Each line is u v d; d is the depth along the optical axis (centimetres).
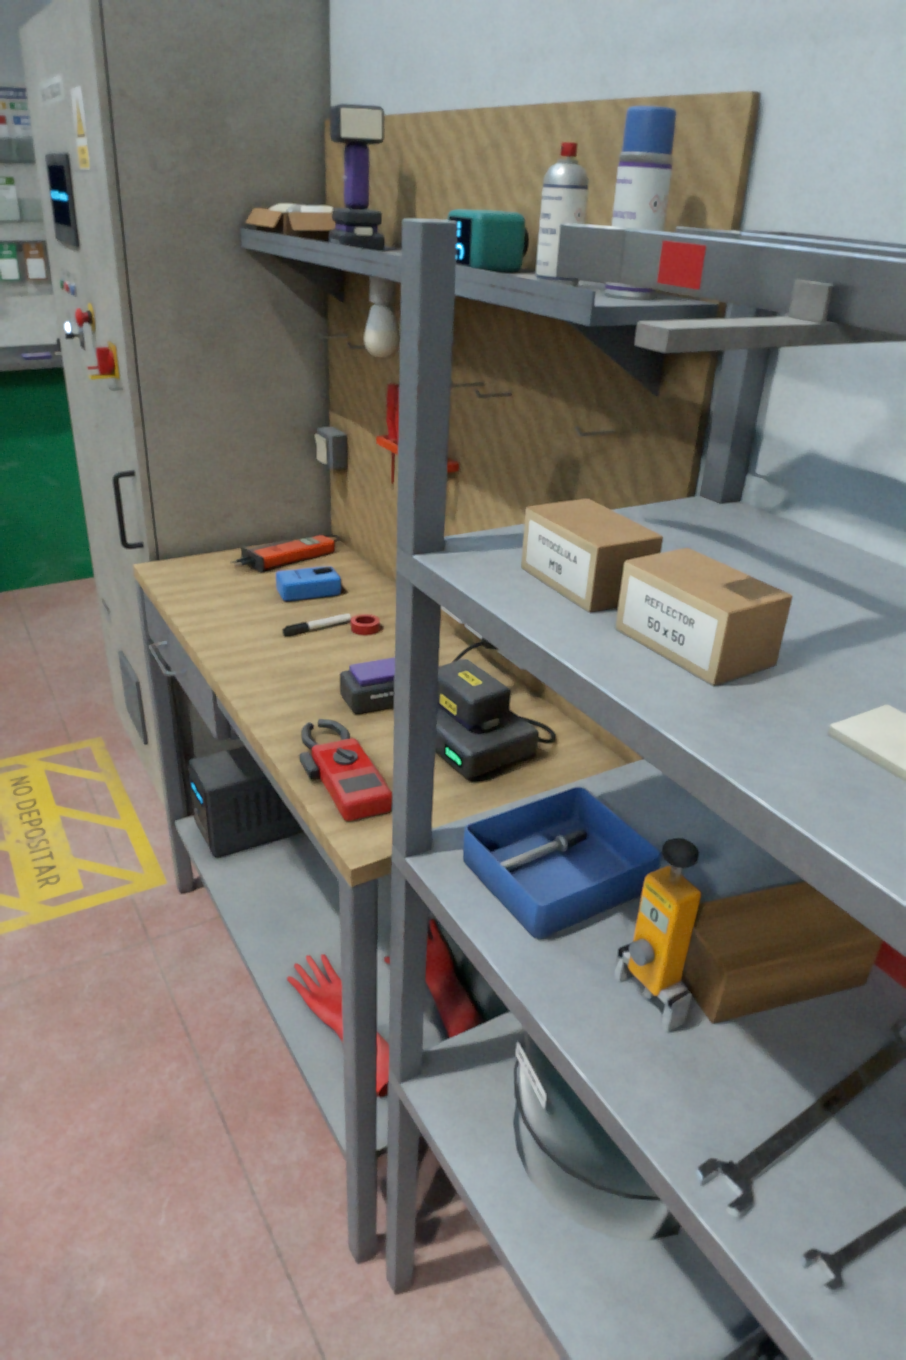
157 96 159.5
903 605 81.7
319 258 147.5
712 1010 85.1
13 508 382.2
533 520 82.0
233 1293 150.8
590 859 105.9
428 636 92.6
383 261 129.5
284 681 152.5
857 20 82.5
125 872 241.7
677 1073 80.8
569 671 68.9
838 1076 81.0
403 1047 121.3
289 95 170.1
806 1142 75.1
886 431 89.7
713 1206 70.0
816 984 87.6
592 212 116.4
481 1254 158.4
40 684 326.7
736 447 103.0
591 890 95.2
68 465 385.9
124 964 213.8
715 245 69.9
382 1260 156.9
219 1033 197.9
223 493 198.8
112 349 183.7
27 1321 145.0
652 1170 73.5
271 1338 145.0
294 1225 161.6
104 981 209.0
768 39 91.0
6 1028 196.1
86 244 187.1
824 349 93.7
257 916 196.3
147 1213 162.2
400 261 125.4
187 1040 195.8
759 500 105.5
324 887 205.2
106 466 218.1
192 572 191.7
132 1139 174.8
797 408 98.2
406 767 99.3
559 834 109.7
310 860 213.1
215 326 182.4
